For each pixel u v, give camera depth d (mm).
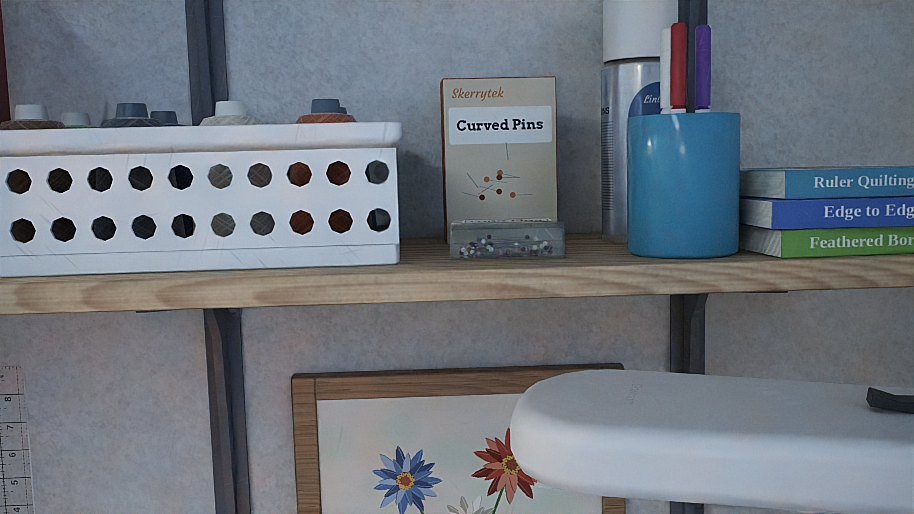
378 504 760
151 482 765
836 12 739
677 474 360
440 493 761
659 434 365
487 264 521
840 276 505
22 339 746
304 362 757
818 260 504
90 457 760
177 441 761
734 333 768
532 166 660
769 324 768
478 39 731
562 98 739
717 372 771
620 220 639
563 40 733
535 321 760
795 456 348
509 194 661
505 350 762
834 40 741
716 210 517
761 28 738
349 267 524
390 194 523
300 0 722
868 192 510
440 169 742
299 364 757
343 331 755
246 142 511
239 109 563
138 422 758
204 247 519
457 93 650
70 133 502
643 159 527
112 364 751
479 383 746
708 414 386
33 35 718
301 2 722
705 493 359
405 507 761
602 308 761
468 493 761
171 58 724
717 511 786
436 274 496
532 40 733
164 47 723
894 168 509
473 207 660
